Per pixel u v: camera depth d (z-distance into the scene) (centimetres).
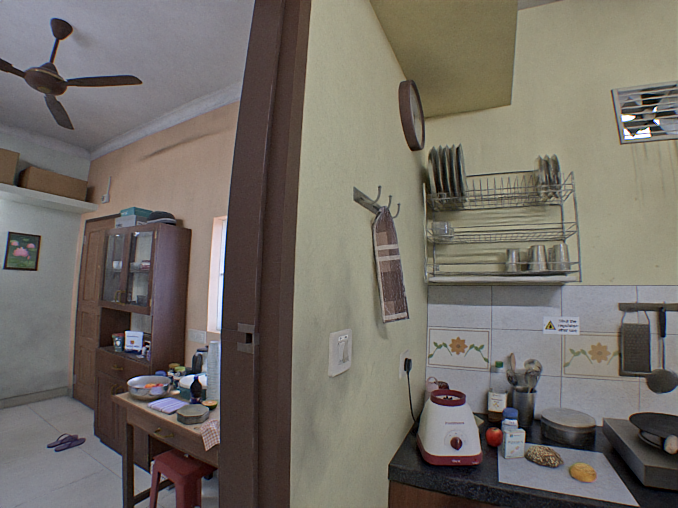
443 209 153.8
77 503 153.6
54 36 152.2
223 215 220.4
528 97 140.4
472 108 150.4
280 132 51.1
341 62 69.5
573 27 133.3
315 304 56.2
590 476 76.9
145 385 158.8
